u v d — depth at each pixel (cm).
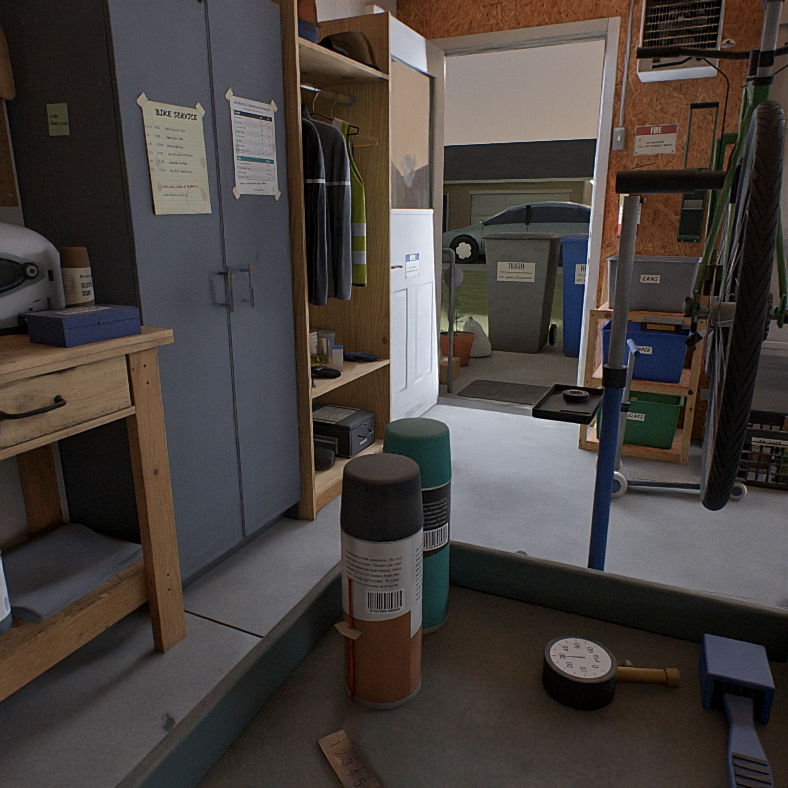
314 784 45.1
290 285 227.0
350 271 247.2
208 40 177.6
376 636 50.1
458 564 68.1
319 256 227.8
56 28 156.5
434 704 52.5
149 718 154.0
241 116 193.4
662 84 312.3
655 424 313.6
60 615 150.9
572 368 502.4
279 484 235.6
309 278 233.3
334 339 288.9
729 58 175.7
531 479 292.5
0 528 183.4
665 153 318.9
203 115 179.2
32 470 184.9
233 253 197.7
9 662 138.4
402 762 46.9
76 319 138.9
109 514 194.7
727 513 259.3
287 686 54.5
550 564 64.1
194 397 189.6
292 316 230.4
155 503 166.7
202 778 45.6
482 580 67.4
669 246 328.6
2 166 169.4
